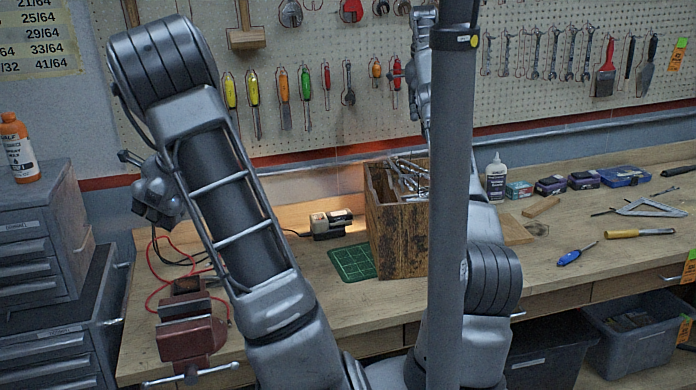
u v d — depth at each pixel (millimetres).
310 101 1875
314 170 2011
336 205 2070
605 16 2069
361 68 1879
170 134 604
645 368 2243
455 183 662
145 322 1554
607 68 2128
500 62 2021
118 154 1164
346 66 1831
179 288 1450
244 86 1791
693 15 2181
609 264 1729
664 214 1998
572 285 1691
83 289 1618
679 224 1945
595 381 2201
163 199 1130
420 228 1629
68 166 1675
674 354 2323
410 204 1591
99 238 1884
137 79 586
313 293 671
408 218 1610
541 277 1678
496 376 942
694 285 2766
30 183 1523
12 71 1605
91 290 1611
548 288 1667
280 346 634
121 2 1592
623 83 2218
